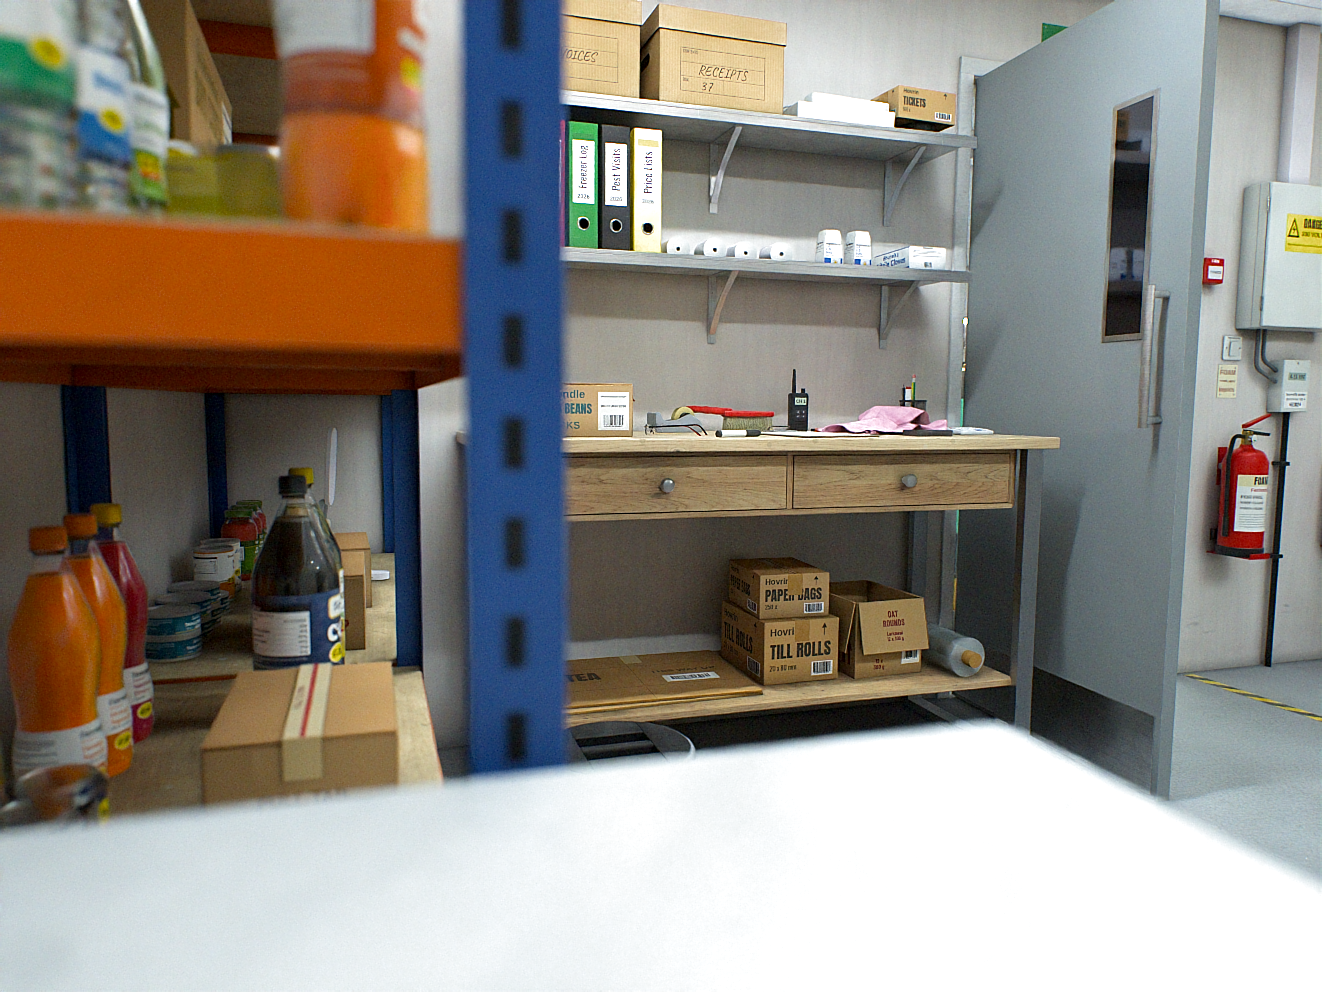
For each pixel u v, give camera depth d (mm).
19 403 1089
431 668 2610
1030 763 333
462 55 330
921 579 2994
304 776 767
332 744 774
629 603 2770
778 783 313
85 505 1290
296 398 2435
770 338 2827
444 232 2508
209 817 284
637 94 2360
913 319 2970
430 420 2544
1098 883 249
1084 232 2497
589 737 1614
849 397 2928
